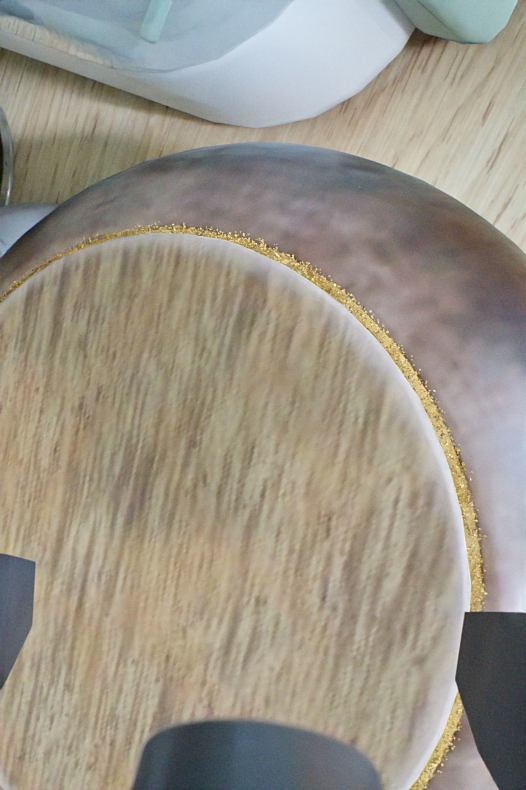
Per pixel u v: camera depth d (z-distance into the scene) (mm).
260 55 241
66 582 213
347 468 170
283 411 178
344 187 184
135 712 203
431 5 235
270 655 182
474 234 177
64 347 212
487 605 159
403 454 163
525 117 264
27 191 381
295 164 192
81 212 217
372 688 169
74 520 211
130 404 200
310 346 174
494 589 159
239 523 185
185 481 192
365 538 169
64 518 213
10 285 224
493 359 163
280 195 186
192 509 192
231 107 274
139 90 295
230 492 186
